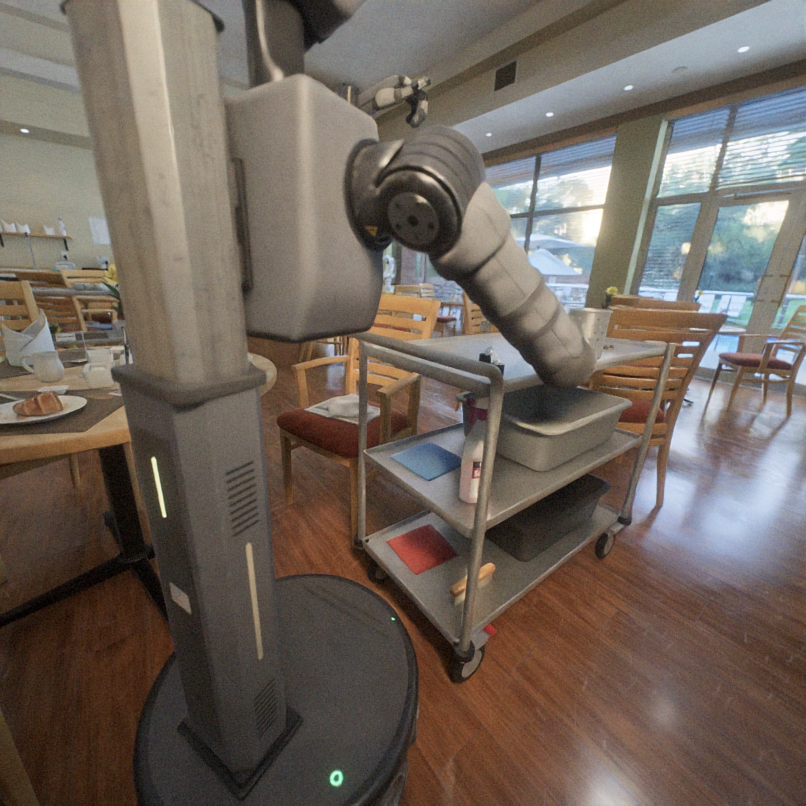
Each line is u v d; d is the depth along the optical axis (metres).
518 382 0.741
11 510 1.595
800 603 1.297
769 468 2.287
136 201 0.352
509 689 0.982
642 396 1.708
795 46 3.226
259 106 0.378
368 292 0.502
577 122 4.930
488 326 0.872
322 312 0.445
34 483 1.795
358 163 0.413
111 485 1.173
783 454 2.495
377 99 0.700
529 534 1.088
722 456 2.424
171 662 0.757
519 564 1.164
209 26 0.339
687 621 1.207
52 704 0.903
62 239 5.506
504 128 5.229
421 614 1.189
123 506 1.213
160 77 0.316
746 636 1.163
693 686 1.010
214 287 0.391
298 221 0.389
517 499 0.933
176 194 0.344
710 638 1.151
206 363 0.400
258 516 0.490
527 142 5.617
